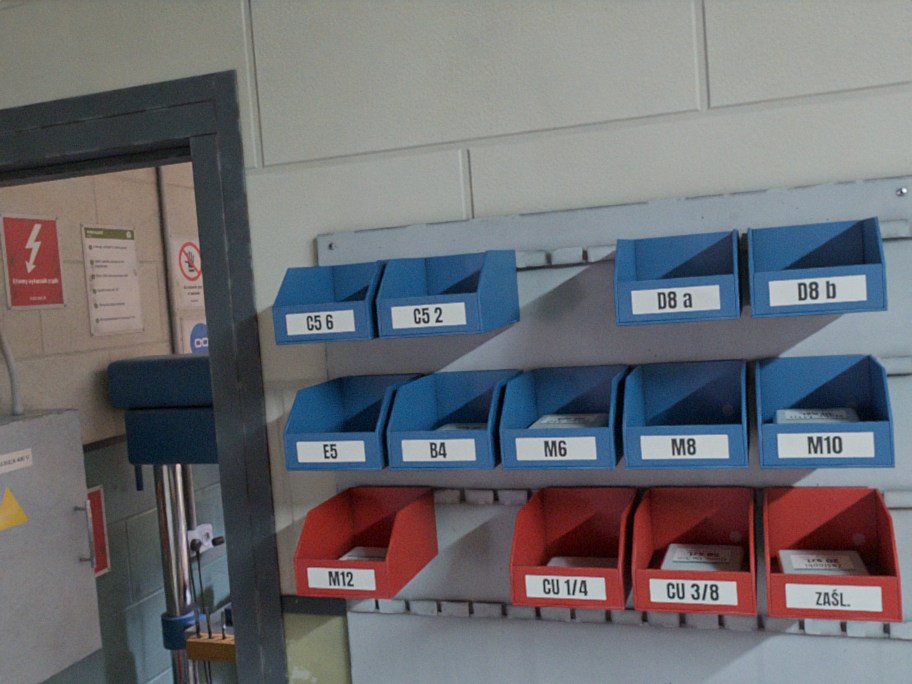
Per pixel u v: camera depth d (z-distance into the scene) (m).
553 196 0.941
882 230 0.825
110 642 2.545
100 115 1.109
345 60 1.004
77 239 2.505
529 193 0.948
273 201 1.046
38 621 2.114
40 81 1.138
